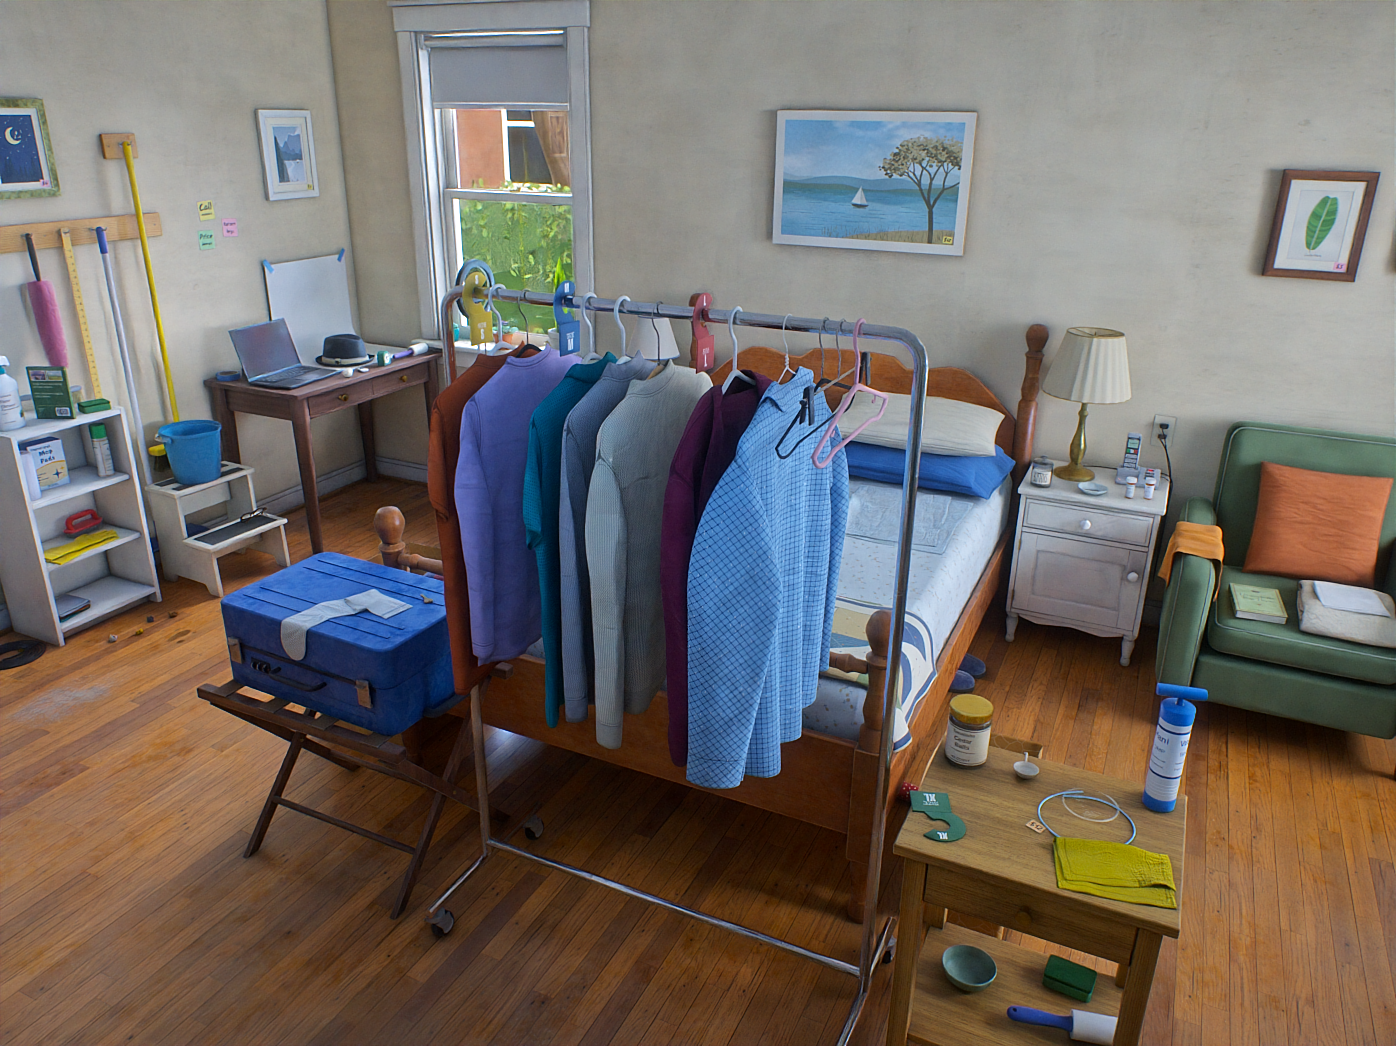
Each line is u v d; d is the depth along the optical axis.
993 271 3.842
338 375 4.570
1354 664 2.988
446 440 1.950
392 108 4.761
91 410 3.746
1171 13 3.340
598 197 4.451
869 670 2.280
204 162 4.302
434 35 4.634
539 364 2.067
